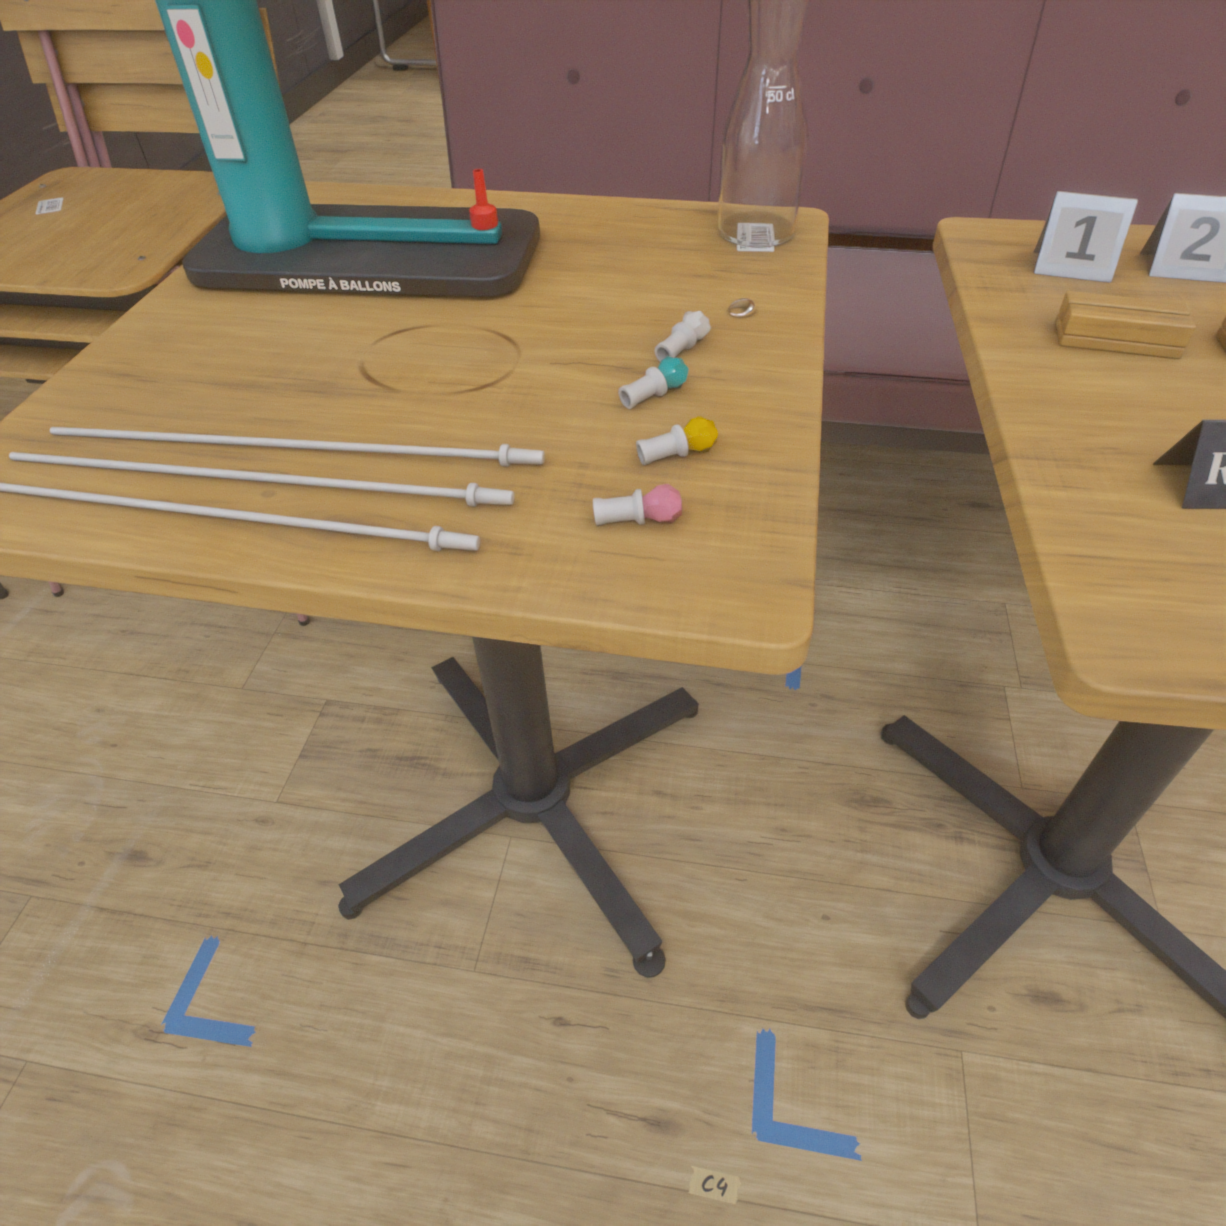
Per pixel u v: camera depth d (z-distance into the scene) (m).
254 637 1.477
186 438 0.603
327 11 3.440
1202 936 1.092
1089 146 1.294
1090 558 0.511
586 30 1.307
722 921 1.119
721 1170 0.928
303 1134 0.959
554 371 0.664
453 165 1.467
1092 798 0.990
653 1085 0.987
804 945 1.096
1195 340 0.680
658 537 0.531
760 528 0.535
